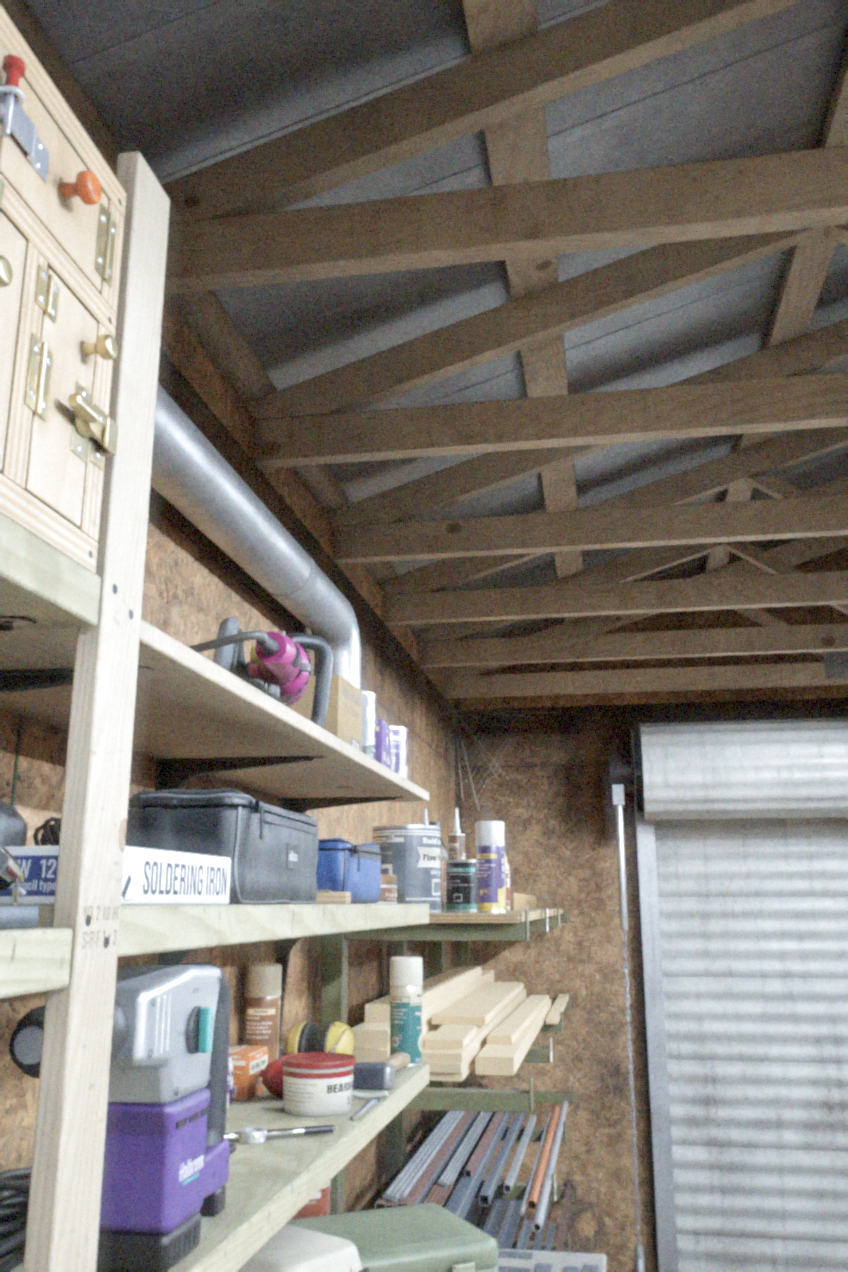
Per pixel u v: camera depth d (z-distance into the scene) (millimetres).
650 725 4219
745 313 2448
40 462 673
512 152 1645
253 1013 1808
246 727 1267
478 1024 2679
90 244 755
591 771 4492
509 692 4325
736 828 4298
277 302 1877
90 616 726
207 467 1458
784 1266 3891
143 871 862
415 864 2338
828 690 4404
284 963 2052
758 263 2259
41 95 693
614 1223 4053
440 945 3603
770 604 3019
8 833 944
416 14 1400
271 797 2062
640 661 4572
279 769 1666
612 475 3124
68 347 716
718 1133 4036
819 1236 3887
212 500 1516
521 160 1669
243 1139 1367
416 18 1406
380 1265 1489
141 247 837
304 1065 1547
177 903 924
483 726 4622
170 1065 905
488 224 1376
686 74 1661
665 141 1795
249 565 1774
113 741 752
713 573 4299
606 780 4472
